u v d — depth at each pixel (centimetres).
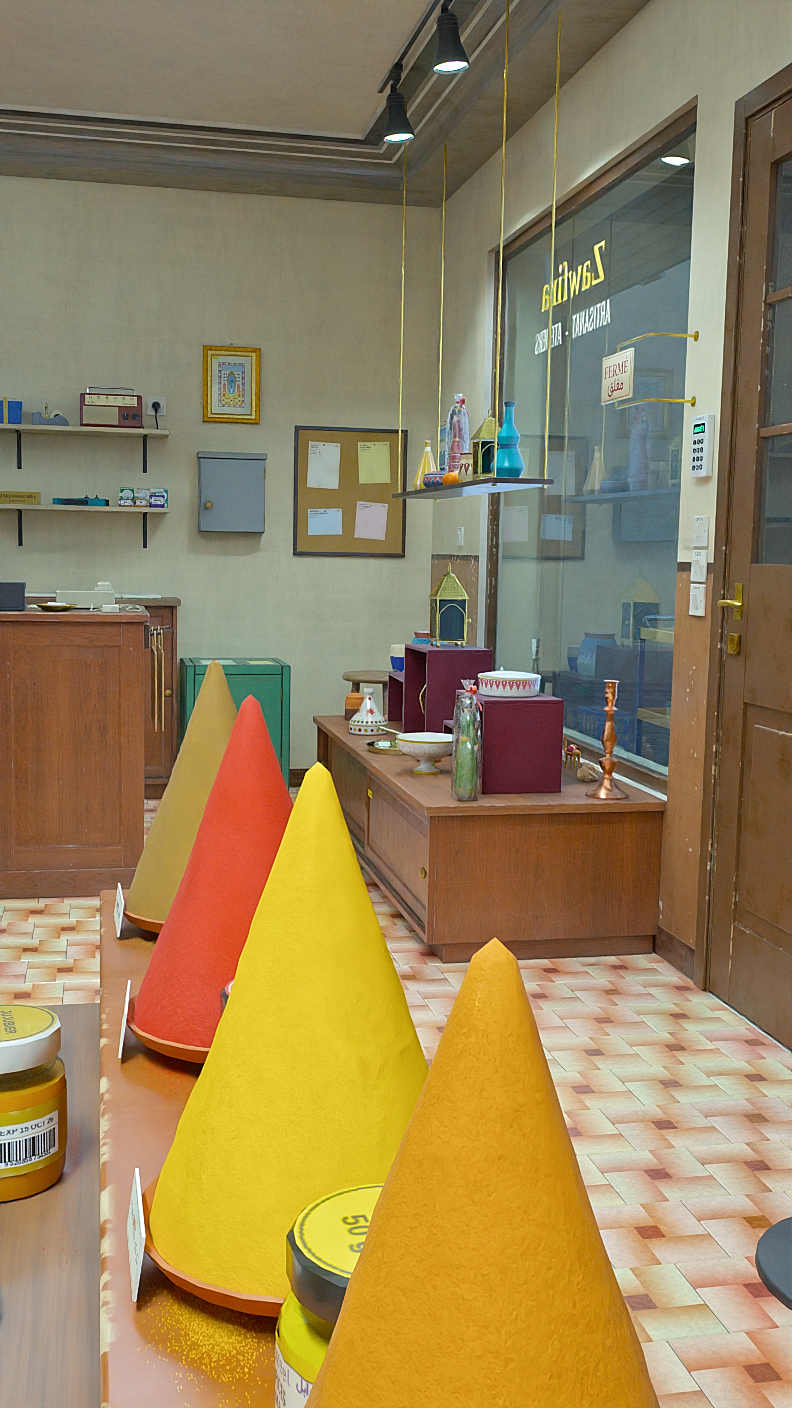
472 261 574.3
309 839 44.8
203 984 63.0
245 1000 44.7
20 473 604.3
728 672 342.4
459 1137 24.4
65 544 612.0
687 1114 277.3
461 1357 23.5
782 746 316.3
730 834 341.8
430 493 492.5
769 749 322.5
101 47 478.8
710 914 353.3
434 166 561.2
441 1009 337.9
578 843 378.1
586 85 439.5
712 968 352.3
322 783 45.3
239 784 64.9
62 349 601.8
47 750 431.3
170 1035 63.4
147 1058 65.7
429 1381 23.7
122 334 606.4
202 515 613.4
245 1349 42.0
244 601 631.9
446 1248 24.0
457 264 598.3
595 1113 276.9
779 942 319.6
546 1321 23.9
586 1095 286.1
